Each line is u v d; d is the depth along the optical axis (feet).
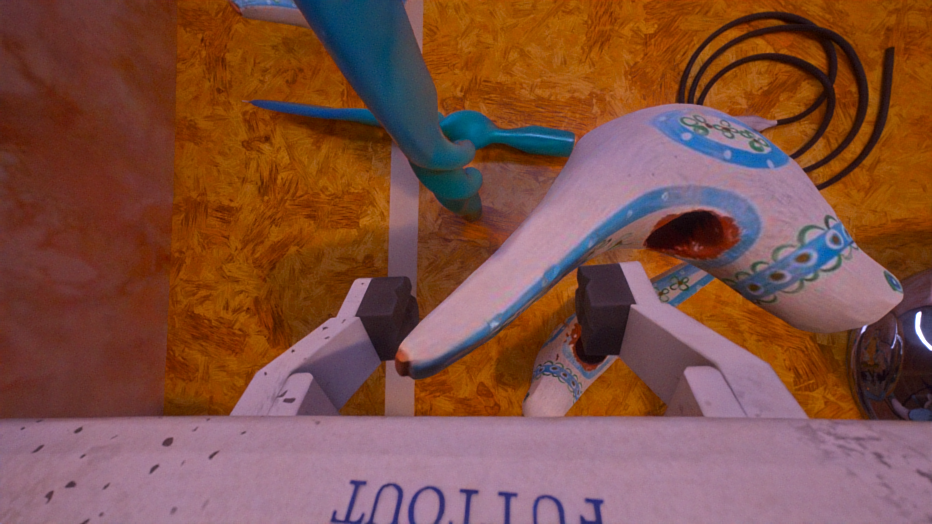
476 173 0.714
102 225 0.938
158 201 1.080
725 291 0.893
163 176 1.095
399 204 1.020
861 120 0.855
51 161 0.840
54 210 0.845
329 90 1.066
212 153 1.112
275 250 1.069
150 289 1.058
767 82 0.900
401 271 1.011
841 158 0.871
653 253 0.921
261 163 1.087
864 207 0.860
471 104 1.003
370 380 1.012
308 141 1.068
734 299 0.890
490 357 0.968
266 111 1.092
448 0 1.025
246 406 0.218
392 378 1.003
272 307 1.063
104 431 0.191
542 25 0.984
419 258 1.006
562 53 0.973
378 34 0.278
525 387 0.952
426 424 0.167
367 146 1.042
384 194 1.028
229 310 1.083
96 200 0.925
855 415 0.846
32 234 0.808
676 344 0.217
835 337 0.857
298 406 0.212
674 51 0.933
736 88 0.909
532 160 0.973
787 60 0.886
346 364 0.276
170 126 1.118
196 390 1.087
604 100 0.953
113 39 0.968
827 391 0.855
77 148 0.888
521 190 0.974
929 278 0.818
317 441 0.166
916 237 0.844
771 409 0.172
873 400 0.823
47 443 0.189
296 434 0.172
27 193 0.800
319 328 0.268
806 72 0.889
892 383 0.814
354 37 0.256
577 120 0.961
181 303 1.107
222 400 1.074
